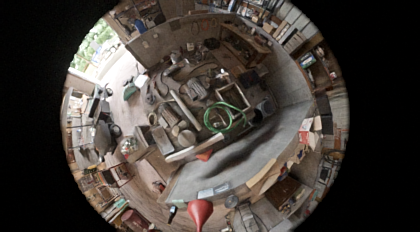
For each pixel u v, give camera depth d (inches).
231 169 29.15
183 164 60.58
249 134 58.80
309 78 19.99
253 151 33.16
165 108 28.80
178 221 47.37
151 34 31.86
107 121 53.21
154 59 62.85
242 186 17.37
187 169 47.75
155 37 36.27
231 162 35.09
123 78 70.69
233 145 56.24
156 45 46.68
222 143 63.01
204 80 35.48
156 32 32.63
